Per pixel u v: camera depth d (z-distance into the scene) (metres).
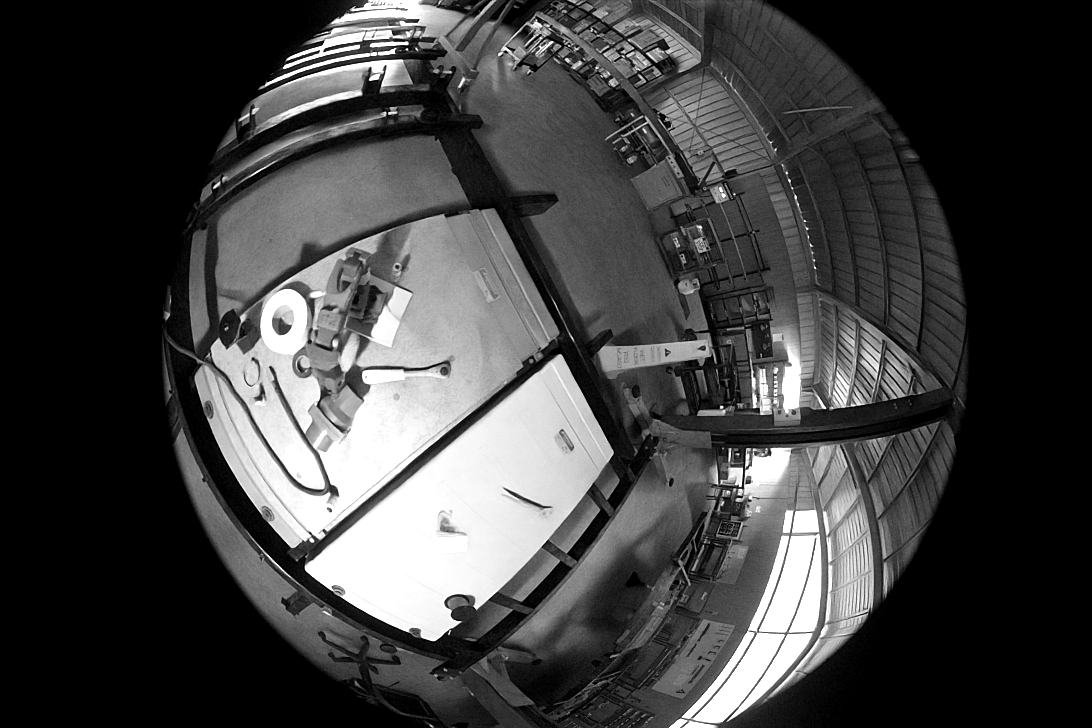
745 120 2.275
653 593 1.711
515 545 0.662
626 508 2.052
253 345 0.199
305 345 0.342
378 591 0.286
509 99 1.591
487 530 0.611
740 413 1.901
